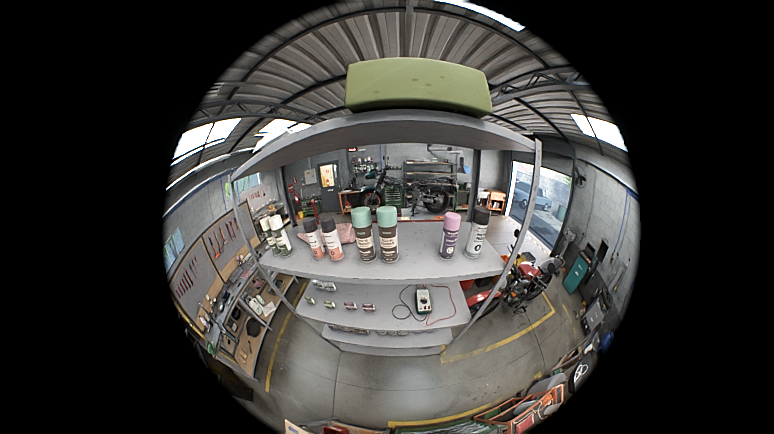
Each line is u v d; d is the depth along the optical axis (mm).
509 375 565
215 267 499
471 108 182
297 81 619
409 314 756
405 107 217
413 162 4151
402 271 468
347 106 183
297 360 830
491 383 583
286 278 1906
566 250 1746
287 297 1733
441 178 3033
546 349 552
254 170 319
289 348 943
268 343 827
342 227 723
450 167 4650
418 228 742
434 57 627
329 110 2131
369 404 532
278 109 1007
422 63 127
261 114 638
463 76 137
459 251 554
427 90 167
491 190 4790
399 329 665
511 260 408
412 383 832
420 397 645
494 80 757
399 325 689
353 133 307
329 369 880
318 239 490
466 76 135
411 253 556
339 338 913
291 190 4848
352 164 4408
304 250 567
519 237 360
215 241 566
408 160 4167
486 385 585
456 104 180
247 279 907
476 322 1468
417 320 716
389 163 4616
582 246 1132
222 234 714
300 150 353
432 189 3007
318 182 4836
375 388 757
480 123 218
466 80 142
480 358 975
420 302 793
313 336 1252
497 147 388
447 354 1136
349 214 5059
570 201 1508
